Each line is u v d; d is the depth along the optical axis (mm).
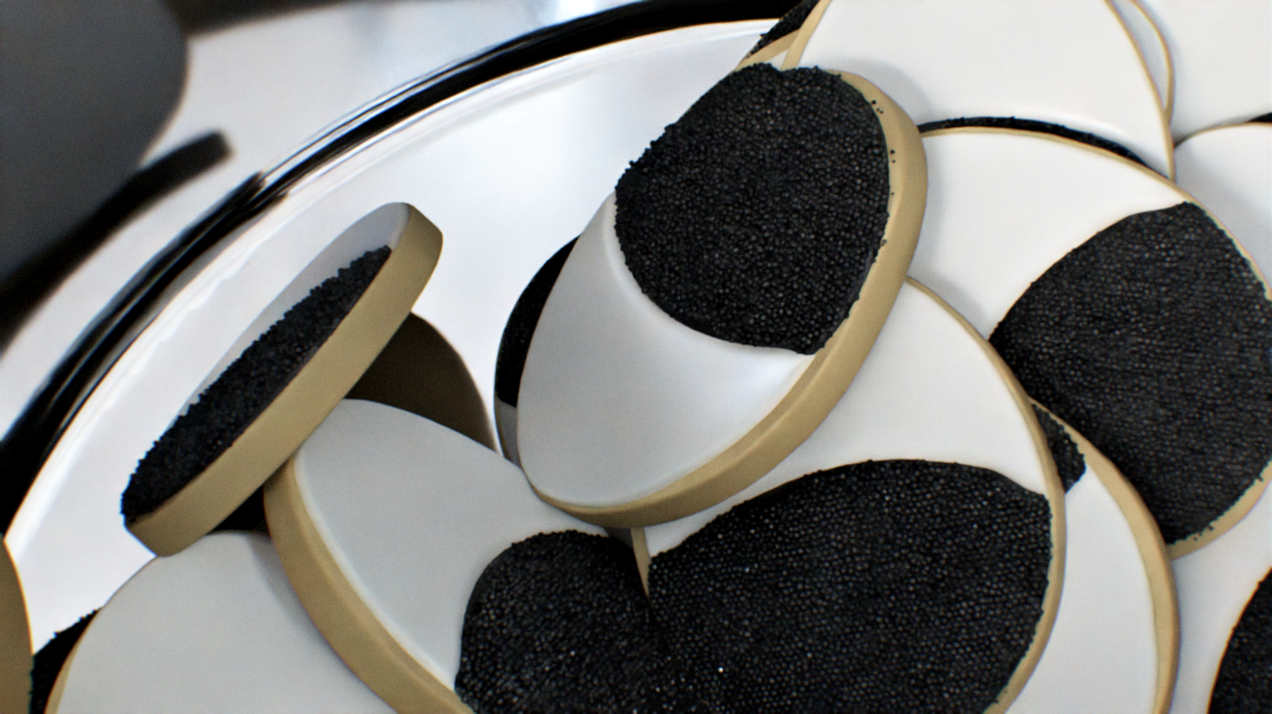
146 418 368
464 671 276
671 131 350
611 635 308
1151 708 286
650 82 405
